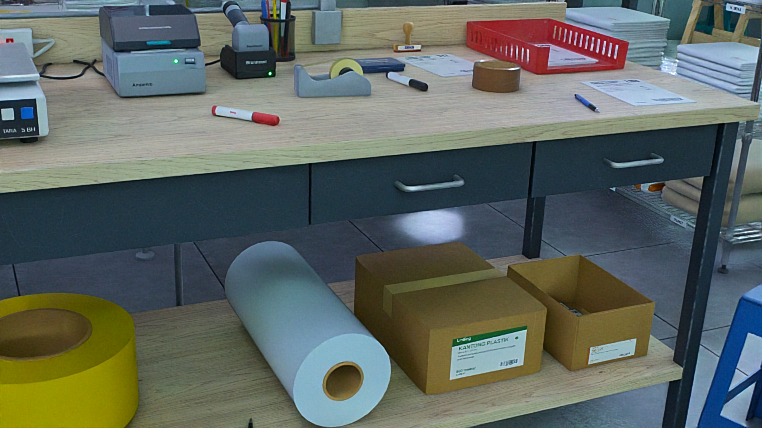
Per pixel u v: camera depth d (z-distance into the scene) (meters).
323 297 2.029
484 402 2.053
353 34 2.371
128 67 1.828
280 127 1.702
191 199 1.594
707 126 2.009
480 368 2.101
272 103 1.858
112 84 1.898
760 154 3.476
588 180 1.928
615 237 3.574
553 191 1.901
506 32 2.508
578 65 2.288
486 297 2.169
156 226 1.585
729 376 2.113
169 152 1.541
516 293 2.195
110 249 1.567
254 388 2.071
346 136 1.664
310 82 1.901
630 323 2.211
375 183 1.728
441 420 1.982
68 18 2.086
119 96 1.863
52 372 1.768
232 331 2.309
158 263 3.198
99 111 1.756
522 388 2.113
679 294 3.125
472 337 2.062
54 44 2.092
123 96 1.841
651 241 3.550
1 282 3.017
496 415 2.035
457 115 1.826
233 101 1.861
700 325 2.197
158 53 1.856
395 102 1.902
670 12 7.458
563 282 2.484
